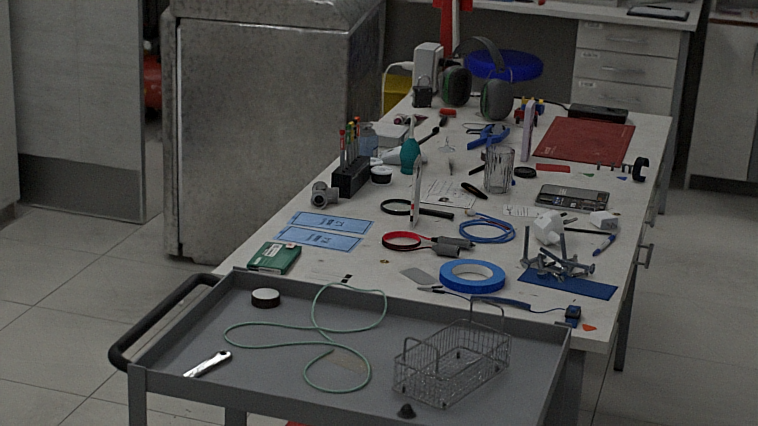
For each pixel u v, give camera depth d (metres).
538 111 3.440
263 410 1.821
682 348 3.891
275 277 2.201
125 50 4.403
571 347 2.146
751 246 4.737
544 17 5.549
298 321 2.118
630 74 4.859
